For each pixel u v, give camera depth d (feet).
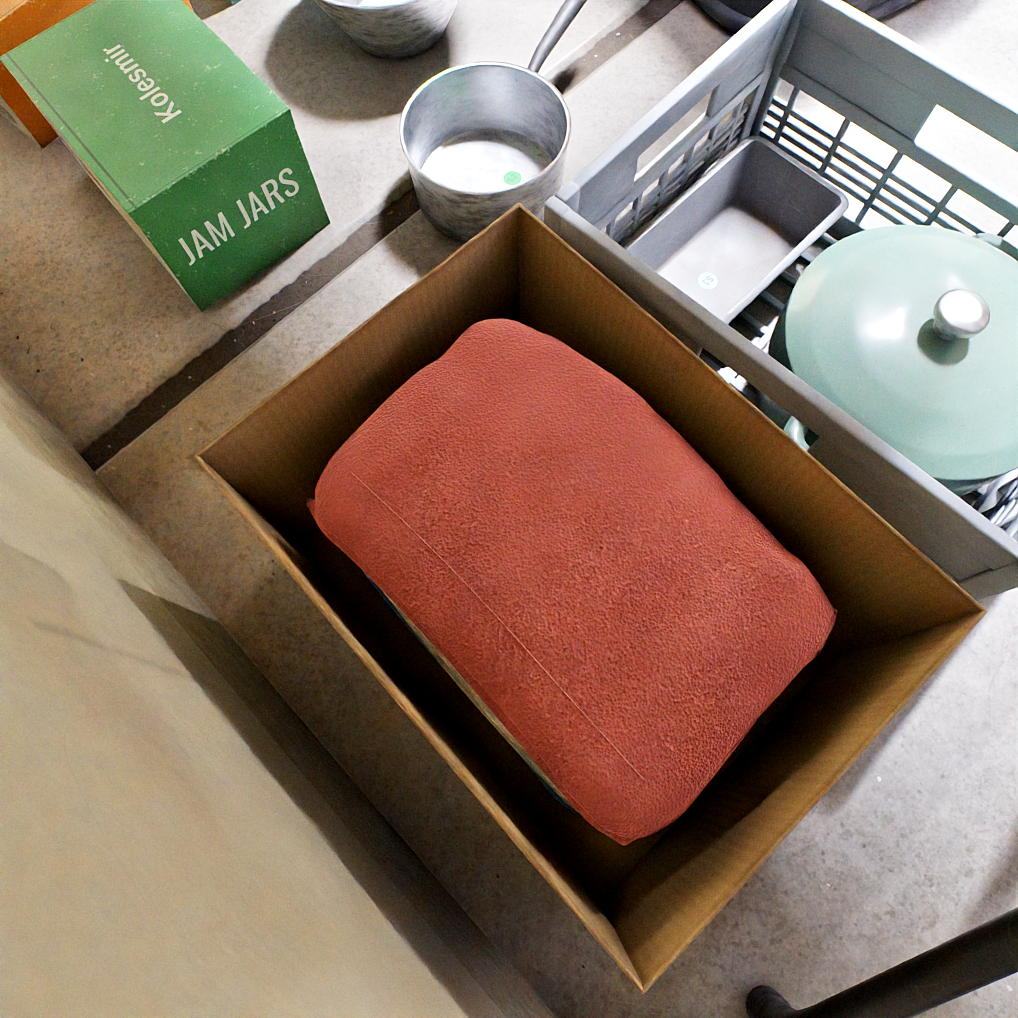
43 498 1.598
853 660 1.822
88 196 2.668
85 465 2.275
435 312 1.776
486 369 1.603
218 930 0.829
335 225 2.586
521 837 1.314
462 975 1.448
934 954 1.300
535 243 1.752
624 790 1.320
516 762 1.984
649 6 2.908
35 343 2.475
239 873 0.986
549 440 1.516
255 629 2.138
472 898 1.895
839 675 1.816
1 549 1.169
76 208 2.653
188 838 0.942
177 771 1.077
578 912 1.229
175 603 1.873
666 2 2.911
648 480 1.499
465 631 1.415
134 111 2.140
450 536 1.462
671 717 1.355
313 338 2.442
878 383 1.816
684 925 1.264
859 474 1.661
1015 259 2.034
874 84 2.043
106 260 2.574
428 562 1.456
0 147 2.760
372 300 2.481
